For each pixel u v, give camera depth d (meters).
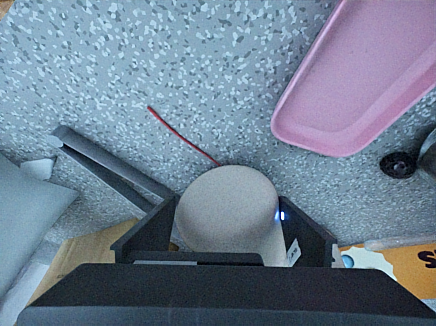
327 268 0.065
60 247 0.298
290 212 0.124
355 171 0.189
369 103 0.139
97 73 0.133
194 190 0.166
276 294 0.053
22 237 0.173
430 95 0.138
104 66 0.130
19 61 0.130
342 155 0.155
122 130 0.164
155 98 0.144
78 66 0.131
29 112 0.155
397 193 0.209
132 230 0.090
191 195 0.163
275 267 0.065
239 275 0.061
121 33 0.117
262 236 0.131
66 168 0.197
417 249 0.249
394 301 0.051
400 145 0.167
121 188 0.201
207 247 0.132
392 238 0.231
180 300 0.051
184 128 0.161
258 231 0.130
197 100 0.145
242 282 0.058
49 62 0.130
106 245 0.257
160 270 0.064
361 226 0.256
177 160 0.186
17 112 0.156
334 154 0.155
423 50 0.117
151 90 0.140
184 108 0.149
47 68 0.132
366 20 0.108
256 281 0.058
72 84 0.139
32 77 0.137
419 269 0.237
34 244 0.175
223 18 0.111
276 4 0.106
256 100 0.143
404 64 0.122
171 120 0.157
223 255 0.079
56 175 0.204
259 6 0.107
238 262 0.075
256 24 0.112
